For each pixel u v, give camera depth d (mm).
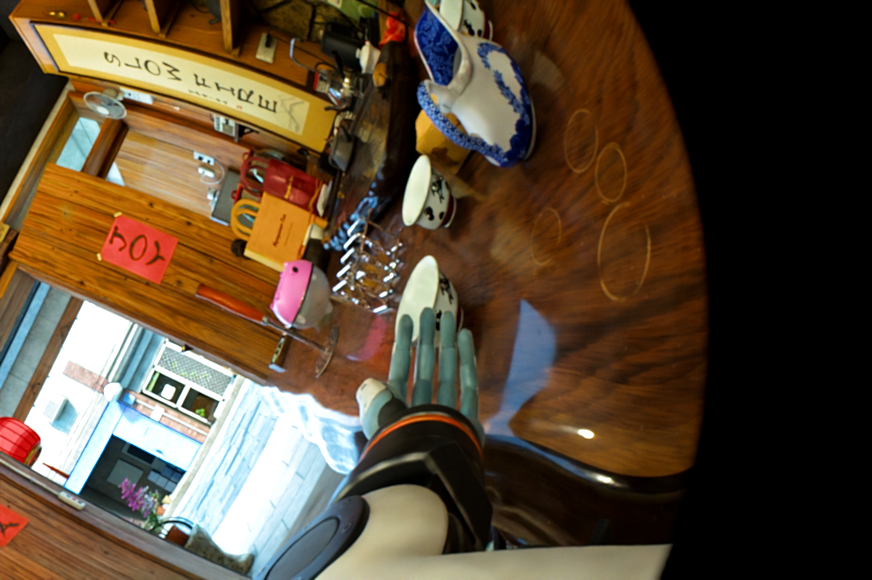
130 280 2301
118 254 2327
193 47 1510
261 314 771
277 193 1345
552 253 97
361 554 53
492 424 141
